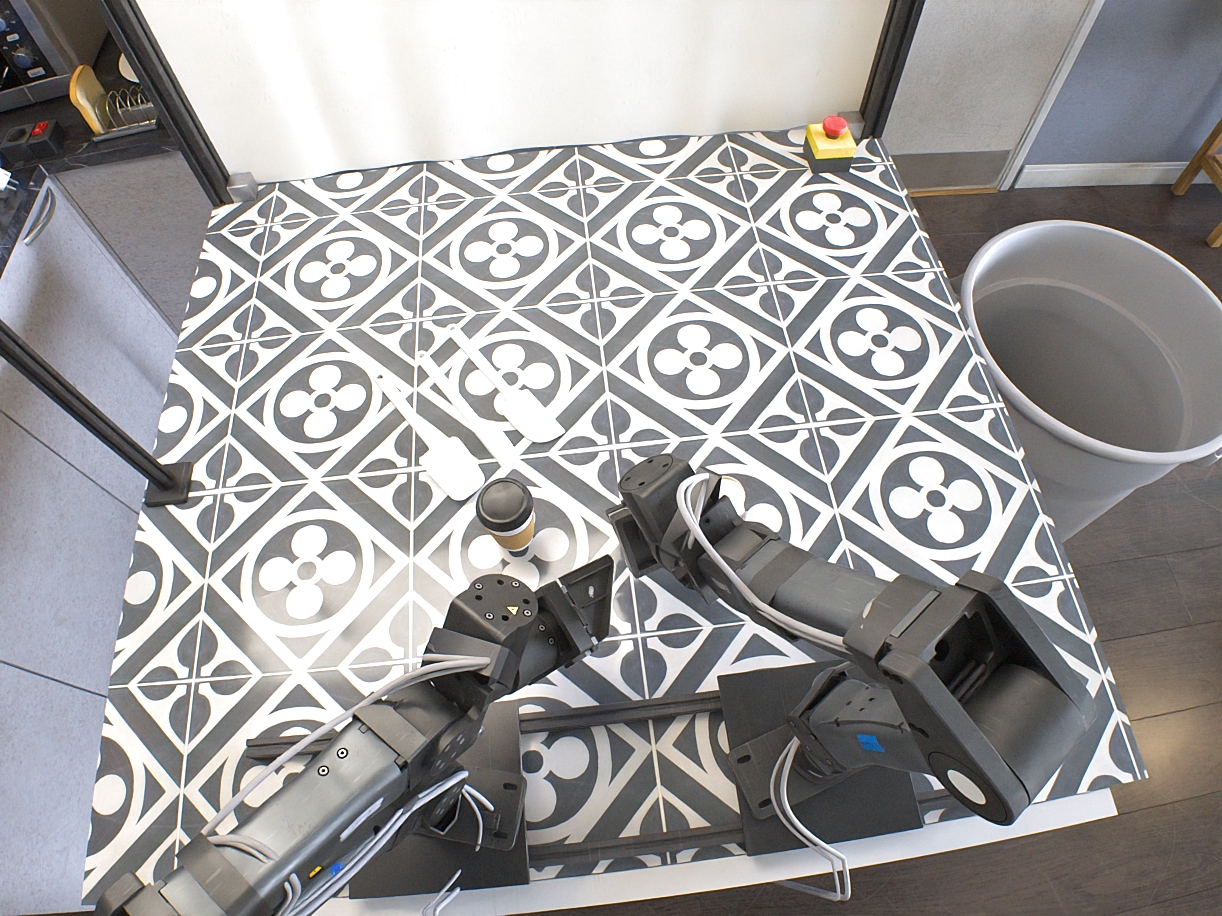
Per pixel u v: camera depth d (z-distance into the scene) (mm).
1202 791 1479
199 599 872
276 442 980
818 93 1226
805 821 721
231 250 1161
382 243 1157
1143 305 1400
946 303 1077
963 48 1913
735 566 568
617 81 1159
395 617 859
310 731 795
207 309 1100
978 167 2307
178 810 752
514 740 765
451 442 954
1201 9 1826
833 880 1433
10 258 1185
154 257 1522
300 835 456
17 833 1053
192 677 825
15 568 1145
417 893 693
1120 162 2341
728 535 615
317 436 983
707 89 1188
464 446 949
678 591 870
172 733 793
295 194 1222
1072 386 1649
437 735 539
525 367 1031
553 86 1158
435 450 949
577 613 687
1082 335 1544
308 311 1091
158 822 746
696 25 1089
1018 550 885
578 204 1189
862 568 879
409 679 534
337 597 872
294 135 1160
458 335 1053
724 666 826
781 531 904
